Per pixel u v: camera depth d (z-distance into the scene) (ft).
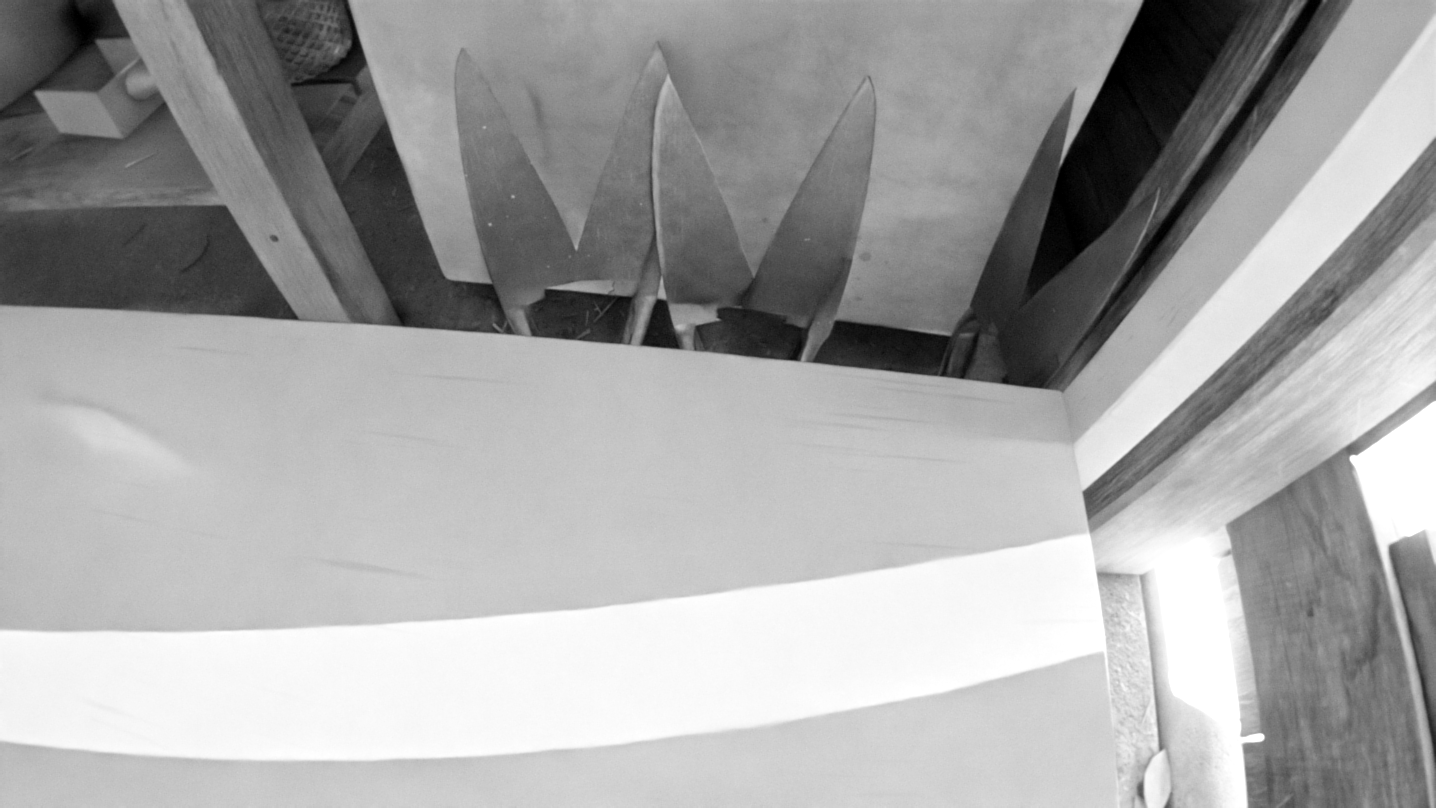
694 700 0.761
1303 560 1.146
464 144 0.903
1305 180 0.517
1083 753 0.745
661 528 0.869
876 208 1.478
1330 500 1.093
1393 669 0.862
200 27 0.880
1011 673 0.797
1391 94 0.404
